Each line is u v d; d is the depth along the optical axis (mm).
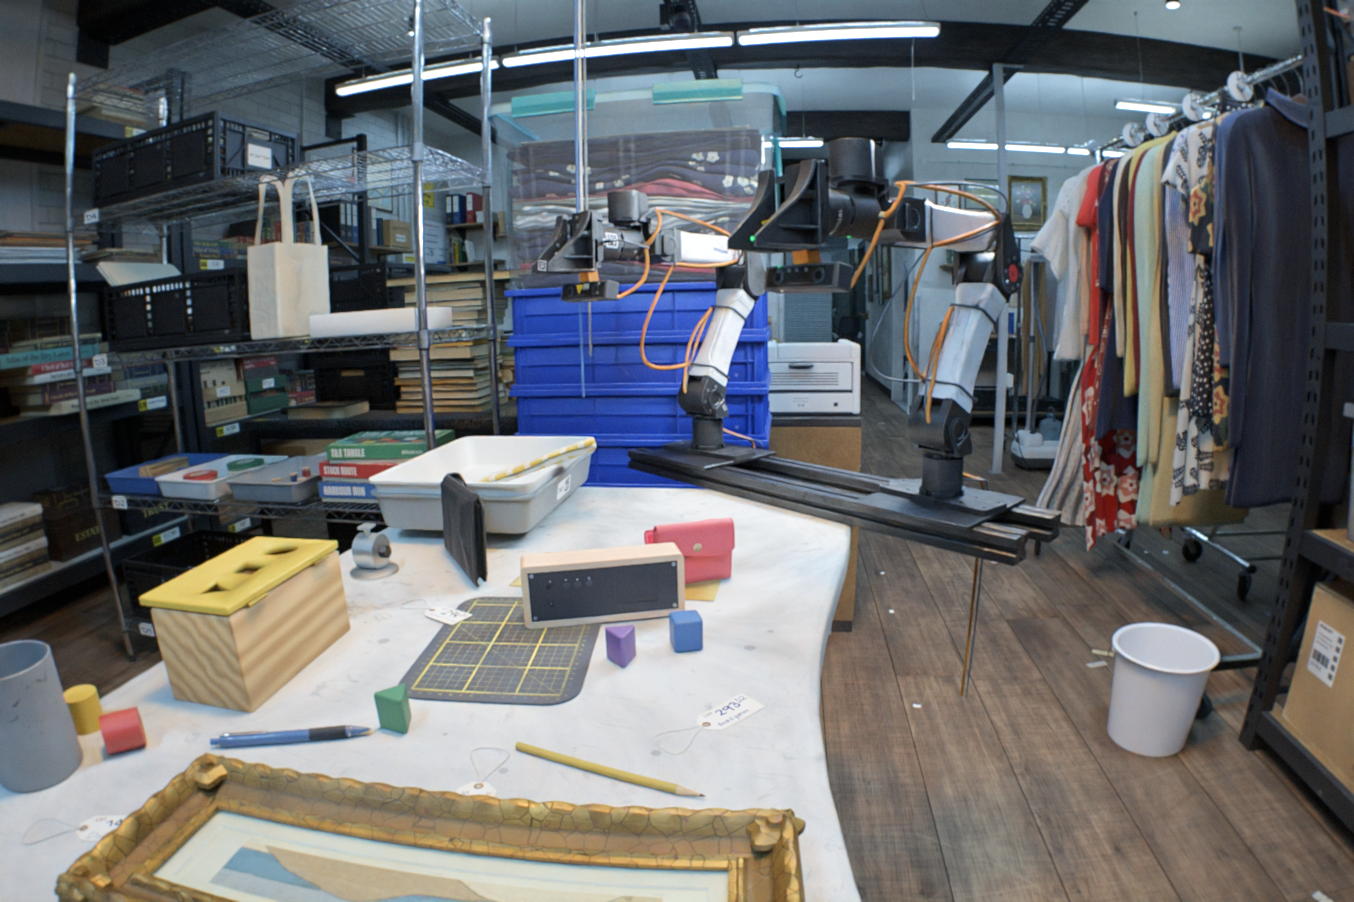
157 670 611
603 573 750
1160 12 3505
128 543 2650
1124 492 2446
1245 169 1397
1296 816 1157
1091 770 1475
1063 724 1683
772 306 6861
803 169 755
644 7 4065
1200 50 3878
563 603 746
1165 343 1838
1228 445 1537
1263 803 1228
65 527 2387
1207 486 1752
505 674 643
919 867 1247
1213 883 1047
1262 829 1151
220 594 560
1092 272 2341
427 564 948
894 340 8021
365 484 1798
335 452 1798
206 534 2316
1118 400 2247
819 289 796
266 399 3708
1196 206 1519
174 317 1759
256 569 698
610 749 530
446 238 7045
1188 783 1359
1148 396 1968
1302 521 1307
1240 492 1545
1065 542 3096
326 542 711
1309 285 1434
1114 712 1576
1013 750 1600
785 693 608
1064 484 2696
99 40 2704
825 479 1271
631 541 1041
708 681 635
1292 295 1449
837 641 2275
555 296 1647
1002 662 2050
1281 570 1377
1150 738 1477
